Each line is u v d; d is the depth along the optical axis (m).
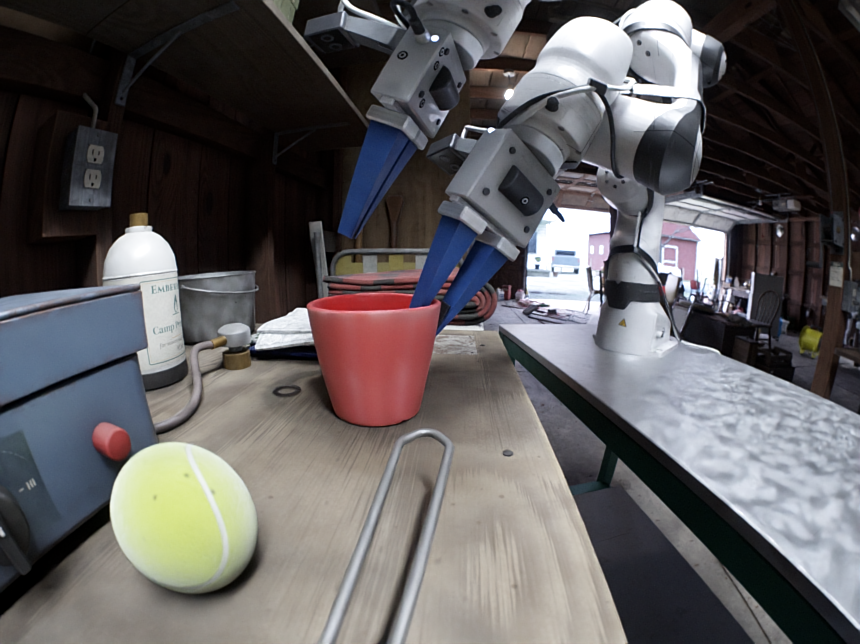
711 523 0.192
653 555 0.548
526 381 2.582
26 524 0.050
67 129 0.252
